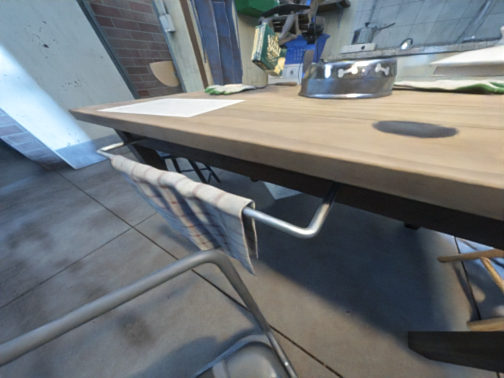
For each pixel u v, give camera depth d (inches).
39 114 50.49
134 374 18.99
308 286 25.87
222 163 13.23
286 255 30.34
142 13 66.52
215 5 40.22
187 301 24.87
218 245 17.13
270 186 47.79
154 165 22.33
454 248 30.09
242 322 22.51
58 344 21.43
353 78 13.18
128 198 46.65
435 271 26.93
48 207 44.83
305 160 6.07
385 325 21.62
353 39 53.87
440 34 52.38
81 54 53.55
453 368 18.36
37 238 36.11
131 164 11.18
